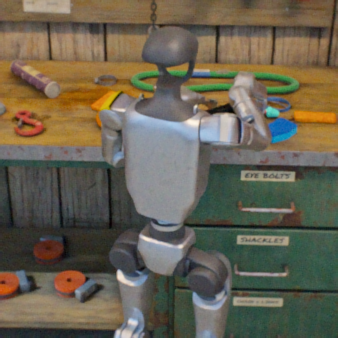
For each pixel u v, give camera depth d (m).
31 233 3.091
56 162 2.372
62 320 2.669
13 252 2.986
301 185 2.344
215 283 2.127
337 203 2.370
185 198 2.010
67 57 2.824
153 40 1.867
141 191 2.058
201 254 2.158
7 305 2.730
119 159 2.178
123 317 2.684
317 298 2.543
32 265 2.920
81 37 2.786
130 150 2.009
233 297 2.550
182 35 1.879
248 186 2.350
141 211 2.094
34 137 2.324
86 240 3.055
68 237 3.070
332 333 2.611
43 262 2.923
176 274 2.162
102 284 2.831
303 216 2.396
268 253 2.464
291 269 2.491
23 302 2.744
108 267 2.914
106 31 2.775
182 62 1.870
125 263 2.232
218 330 2.269
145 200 2.067
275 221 2.407
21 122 2.389
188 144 1.931
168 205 2.042
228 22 2.710
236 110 2.163
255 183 2.345
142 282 2.299
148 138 1.965
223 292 2.225
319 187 2.346
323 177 2.329
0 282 2.786
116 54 2.813
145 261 2.174
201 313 2.238
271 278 2.510
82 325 2.672
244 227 2.434
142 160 2.004
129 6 2.692
